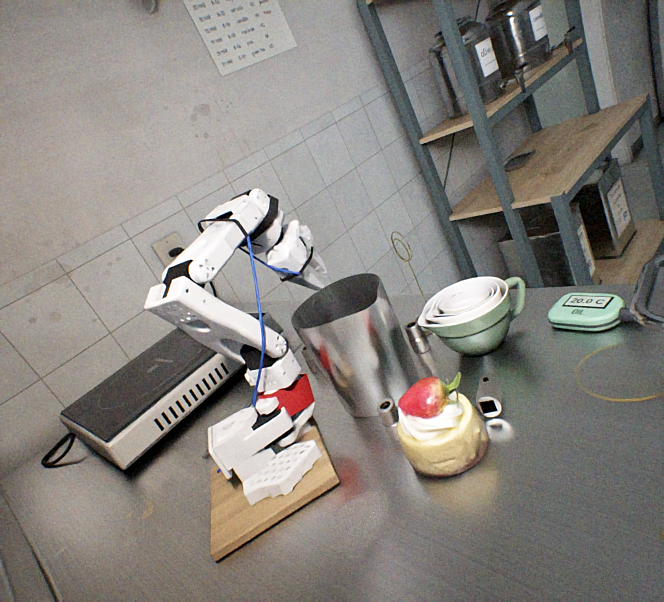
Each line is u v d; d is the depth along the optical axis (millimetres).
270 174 1335
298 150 1403
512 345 547
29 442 950
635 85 3218
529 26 1829
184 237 1165
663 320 260
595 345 486
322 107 1472
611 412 408
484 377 484
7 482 895
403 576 365
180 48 1183
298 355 786
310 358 699
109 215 1059
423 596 345
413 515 407
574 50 1946
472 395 504
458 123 1587
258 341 481
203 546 496
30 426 952
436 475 427
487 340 527
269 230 567
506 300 520
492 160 1550
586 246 1864
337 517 444
